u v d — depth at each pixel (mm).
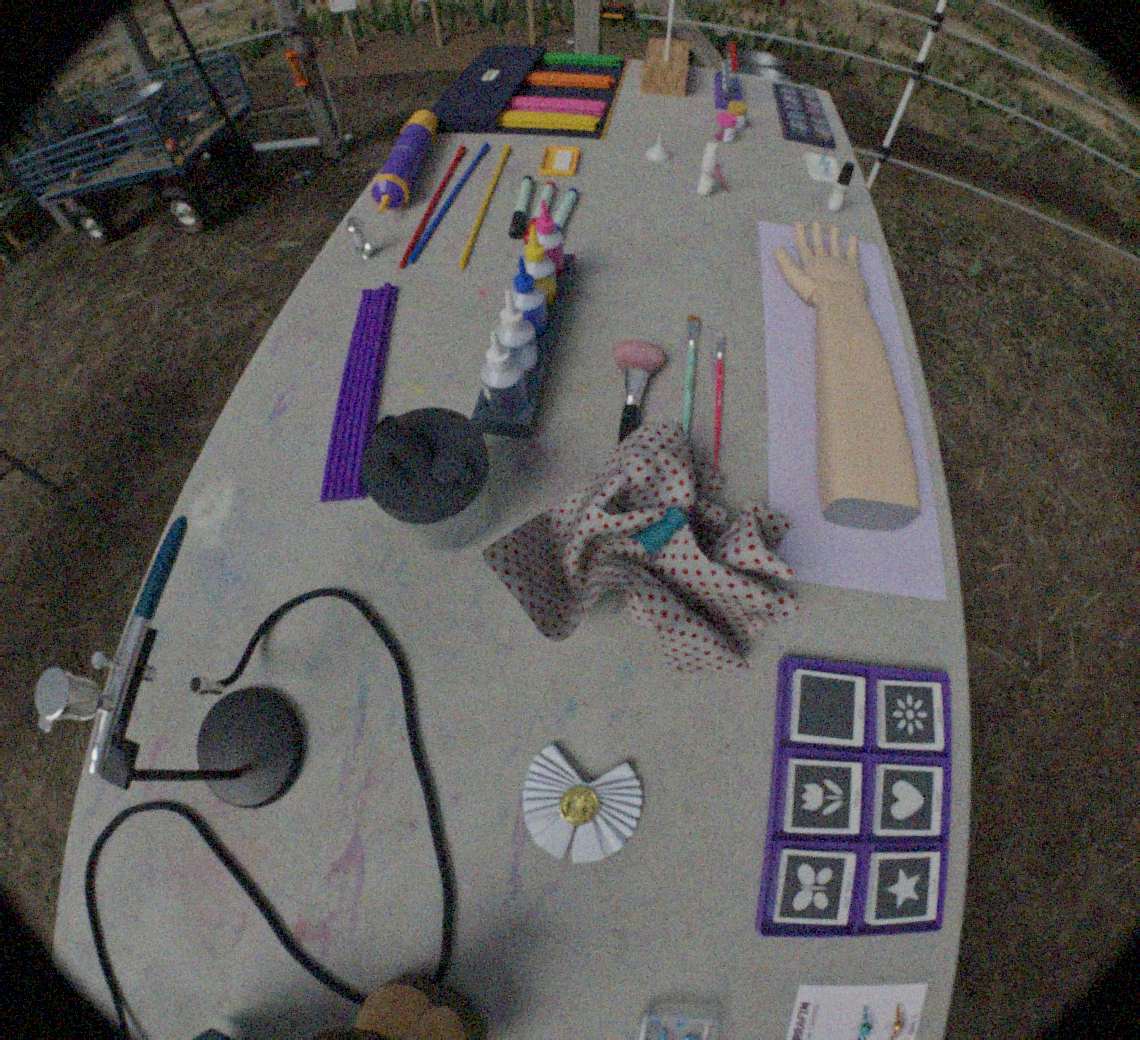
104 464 1306
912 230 1824
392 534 426
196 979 266
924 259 1740
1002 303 1662
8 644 1052
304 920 297
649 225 607
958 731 358
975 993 763
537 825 332
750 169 679
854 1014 269
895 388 441
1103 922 787
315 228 1758
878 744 354
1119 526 1259
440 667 380
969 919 843
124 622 1104
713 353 515
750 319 538
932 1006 266
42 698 176
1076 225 1878
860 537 428
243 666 357
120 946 267
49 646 1062
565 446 464
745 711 369
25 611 1098
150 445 1334
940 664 382
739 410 484
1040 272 1786
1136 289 1843
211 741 338
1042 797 947
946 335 1559
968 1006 751
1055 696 1050
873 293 565
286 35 1452
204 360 1473
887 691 364
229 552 416
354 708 365
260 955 282
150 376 1452
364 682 374
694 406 485
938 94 2422
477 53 2374
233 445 463
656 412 481
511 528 429
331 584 406
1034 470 1335
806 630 395
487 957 294
